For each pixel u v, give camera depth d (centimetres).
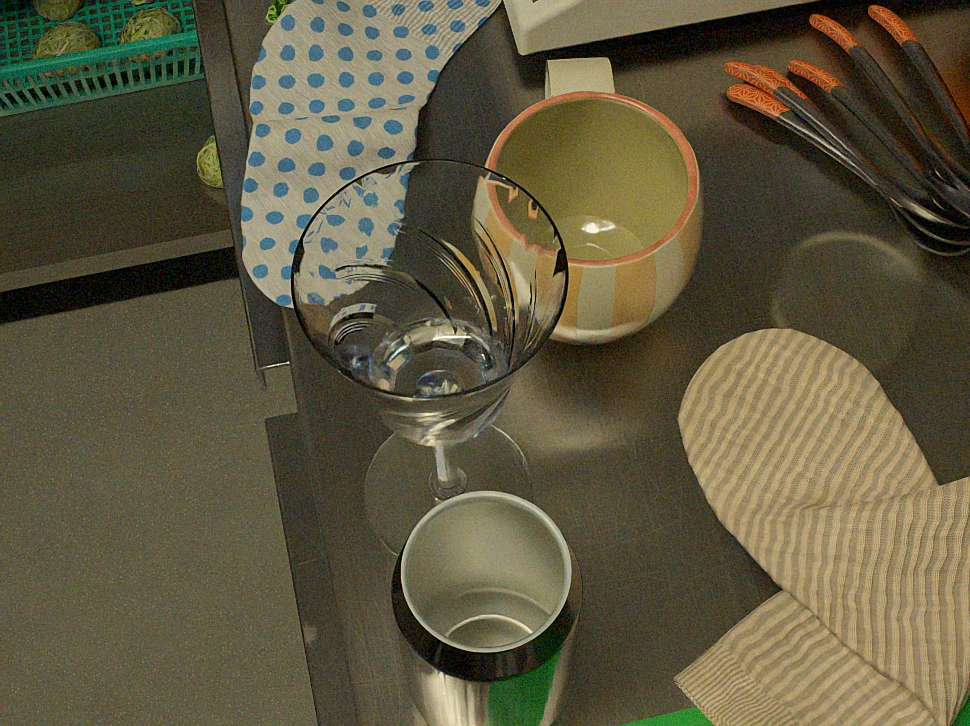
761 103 75.4
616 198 72.3
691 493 67.8
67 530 158.7
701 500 67.6
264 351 77.1
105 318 169.8
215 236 153.9
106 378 166.5
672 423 69.3
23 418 164.5
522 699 56.6
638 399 69.9
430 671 55.0
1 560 157.3
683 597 65.7
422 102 76.4
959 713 63.2
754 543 65.6
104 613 154.7
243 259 73.7
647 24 76.8
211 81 84.6
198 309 170.1
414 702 62.5
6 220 154.3
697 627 65.1
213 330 168.9
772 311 71.8
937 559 64.2
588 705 63.6
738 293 72.2
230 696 150.7
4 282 152.8
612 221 72.9
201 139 158.3
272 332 77.6
